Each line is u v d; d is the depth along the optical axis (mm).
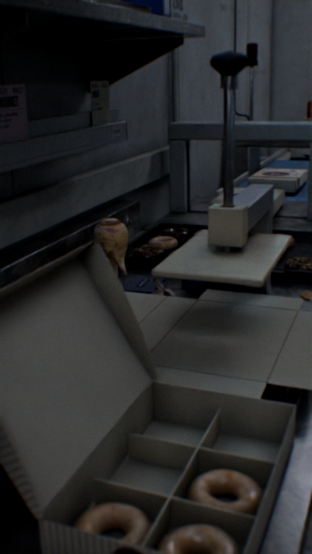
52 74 1565
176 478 769
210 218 1008
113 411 783
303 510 710
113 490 702
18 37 1412
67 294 812
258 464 736
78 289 837
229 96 946
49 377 715
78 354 776
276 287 1455
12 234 1397
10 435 631
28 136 1261
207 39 2755
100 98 1547
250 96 3117
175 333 1096
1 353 671
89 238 1697
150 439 787
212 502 679
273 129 2043
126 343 873
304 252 1720
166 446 781
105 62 1698
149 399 879
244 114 3246
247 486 707
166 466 791
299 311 1179
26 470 628
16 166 1203
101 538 588
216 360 988
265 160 3481
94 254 859
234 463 749
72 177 1680
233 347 1033
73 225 1697
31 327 728
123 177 1942
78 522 657
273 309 1193
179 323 1140
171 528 684
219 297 1267
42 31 1300
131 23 1218
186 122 2172
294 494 738
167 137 2391
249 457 739
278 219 2131
